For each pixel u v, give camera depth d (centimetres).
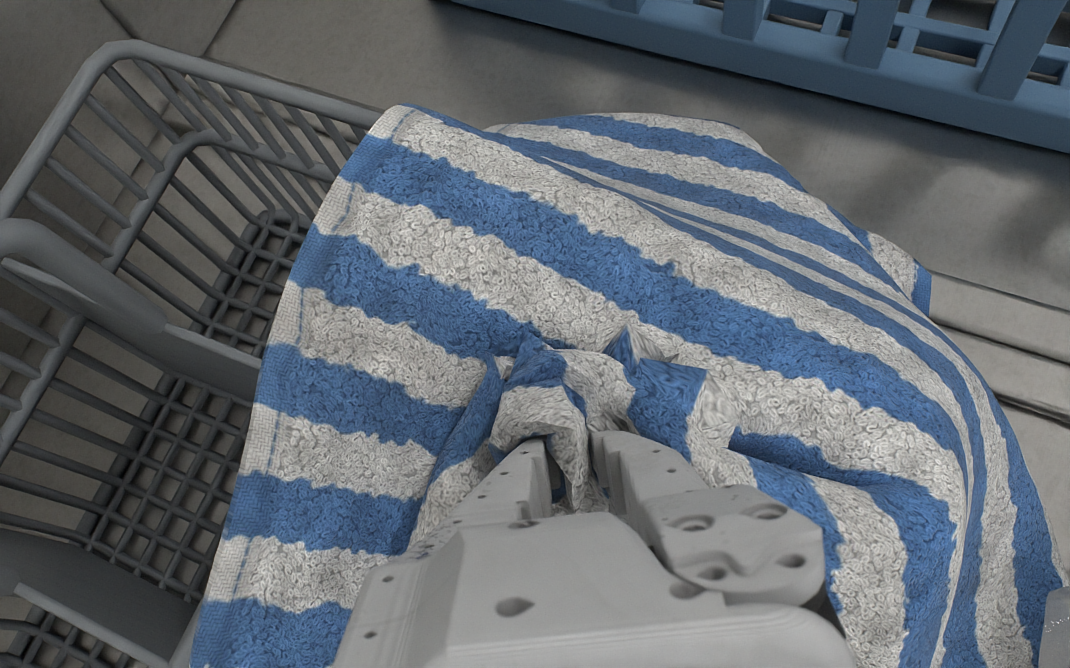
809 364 20.8
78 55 34.9
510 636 10.8
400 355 22.7
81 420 35.7
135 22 36.9
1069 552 28.2
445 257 22.5
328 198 22.7
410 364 22.7
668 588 11.1
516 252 22.4
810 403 20.3
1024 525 26.4
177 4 38.6
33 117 34.0
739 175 29.8
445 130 24.1
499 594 11.5
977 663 26.6
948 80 32.0
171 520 33.6
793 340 21.0
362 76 39.2
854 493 19.2
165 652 22.4
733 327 21.0
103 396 35.9
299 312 21.8
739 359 20.6
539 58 38.0
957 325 30.7
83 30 34.8
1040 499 27.2
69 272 21.2
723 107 35.7
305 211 35.0
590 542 12.3
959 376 23.8
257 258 36.9
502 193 22.9
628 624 10.6
